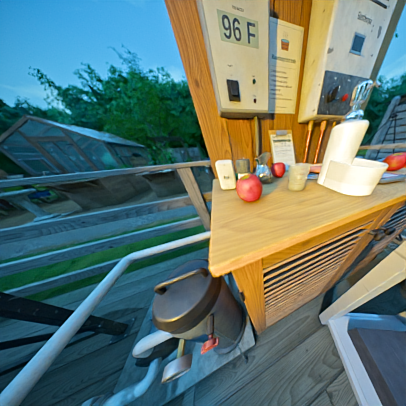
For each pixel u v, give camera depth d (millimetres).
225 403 432
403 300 666
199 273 287
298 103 511
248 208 222
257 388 454
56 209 2799
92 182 2405
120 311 732
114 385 487
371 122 31841
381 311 631
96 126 20987
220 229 166
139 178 3682
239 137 492
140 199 2990
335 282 614
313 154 695
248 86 362
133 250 1245
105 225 1825
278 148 547
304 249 206
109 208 2548
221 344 438
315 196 249
